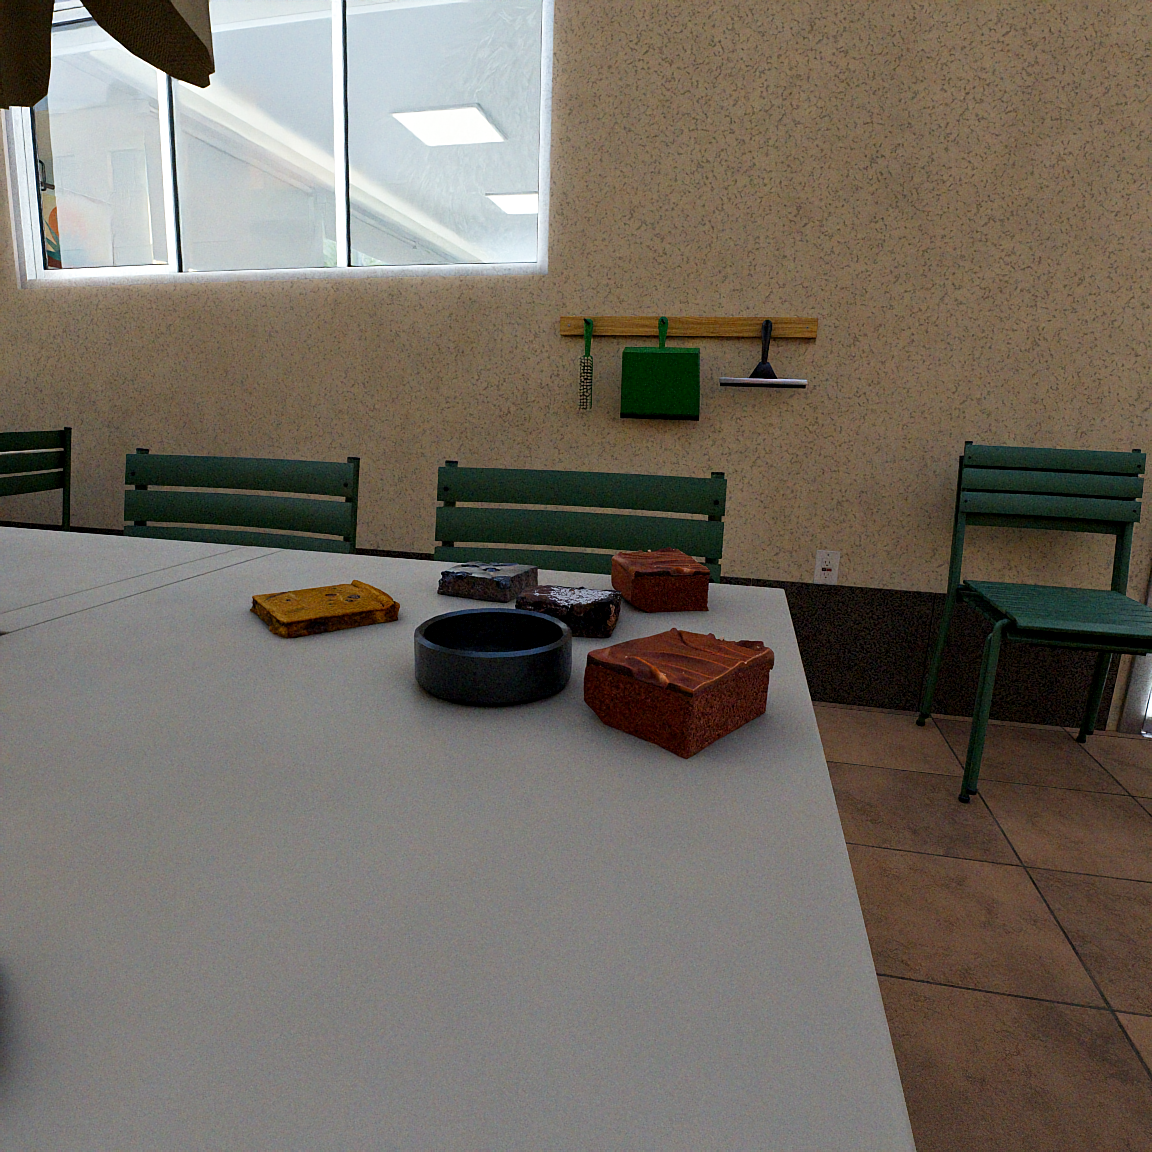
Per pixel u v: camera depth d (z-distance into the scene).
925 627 2.245
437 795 0.319
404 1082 0.180
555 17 2.124
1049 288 1.985
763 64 2.028
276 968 0.216
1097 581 2.114
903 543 2.219
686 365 2.152
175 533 1.283
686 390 2.194
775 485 2.270
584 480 1.153
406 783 0.329
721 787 0.334
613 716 0.393
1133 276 1.931
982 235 1.995
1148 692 2.130
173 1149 0.160
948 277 2.038
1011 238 1.980
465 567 0.681
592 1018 0.202
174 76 0.569
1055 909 1.362
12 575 0.683
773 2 1.988
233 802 0.307
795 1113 0.175
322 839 0.283
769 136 2.065
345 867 0.267
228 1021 0.196
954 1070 1.011
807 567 2.301
